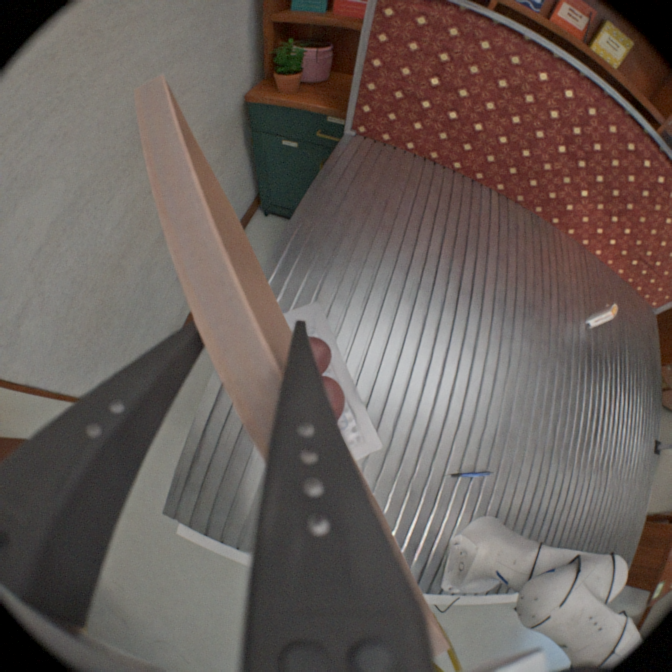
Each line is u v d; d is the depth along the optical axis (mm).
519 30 338
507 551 408
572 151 596
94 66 298
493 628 1071
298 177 1312
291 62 739
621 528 571
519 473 619
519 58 425
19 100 173
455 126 732
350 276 713
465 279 755
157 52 440
